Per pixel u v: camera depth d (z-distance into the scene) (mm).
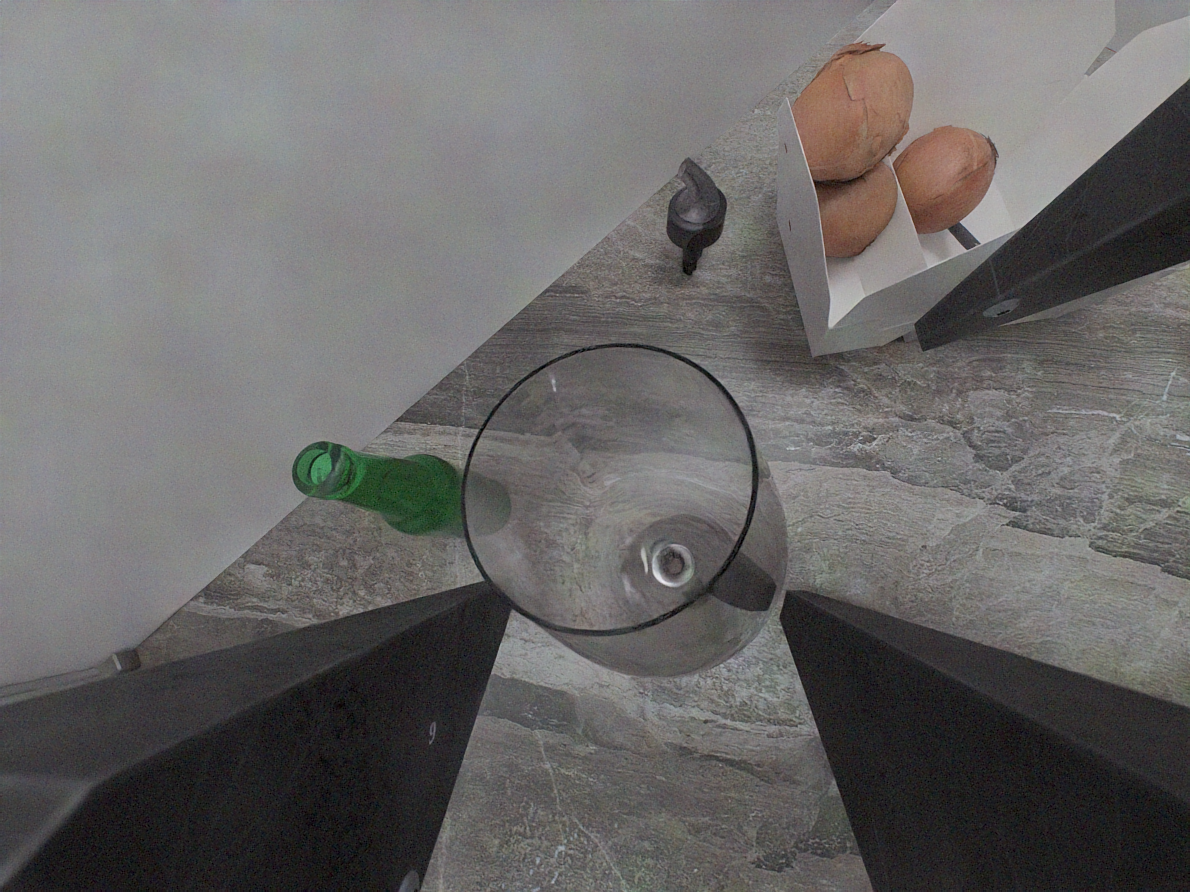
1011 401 339
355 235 260
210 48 169
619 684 332
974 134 309
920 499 332
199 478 311
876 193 306
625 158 369
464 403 409
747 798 303
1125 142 68
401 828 65
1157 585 297
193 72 170
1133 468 316
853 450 347
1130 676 288
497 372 411
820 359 369
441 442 403
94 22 147
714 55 352
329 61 195
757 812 300
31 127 154
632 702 327
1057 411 332
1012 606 307
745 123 437
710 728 316
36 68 146
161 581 360
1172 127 64
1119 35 388
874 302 267
